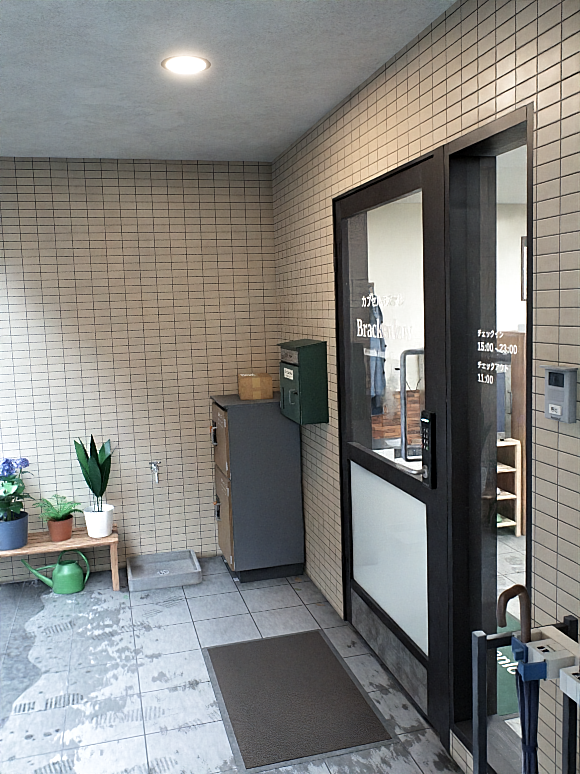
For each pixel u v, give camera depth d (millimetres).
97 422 4239
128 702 2868
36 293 4075
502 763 2207
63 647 3360
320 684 2942
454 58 2139
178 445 4383
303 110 3235
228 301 4376
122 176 4136
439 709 2552
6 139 3577
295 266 3984
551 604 1837
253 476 4005
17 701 2905
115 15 2124
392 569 2945
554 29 1680
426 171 2385
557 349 1746
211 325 4363
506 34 1870
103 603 3850
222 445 4065
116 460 4292
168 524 4417
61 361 4149
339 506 3490
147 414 4314
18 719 2775
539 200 1778
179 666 3143
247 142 3827
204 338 4360
